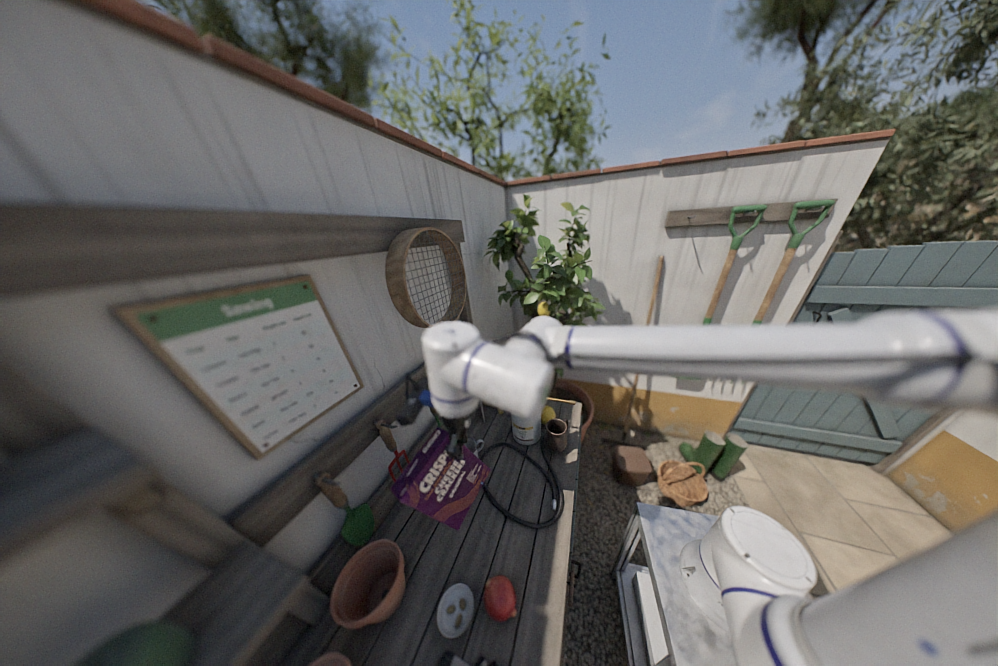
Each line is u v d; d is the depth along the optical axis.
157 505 0.289
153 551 0.318
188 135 0.314
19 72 0.216
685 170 1.109
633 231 1.294
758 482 1.500
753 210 1.052
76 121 0.244
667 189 1.163
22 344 0.230
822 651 0.308
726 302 1.313
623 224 1.293
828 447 1.549
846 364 0.225
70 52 0.237
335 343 0.518
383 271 0.637
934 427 1.280
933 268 1.022
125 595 0.299
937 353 0.205
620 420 1.962
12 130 0.216
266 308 0.400
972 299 1.012
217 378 0.353
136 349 0.292
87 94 0.248
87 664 0.220
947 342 0.210
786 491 1.439
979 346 0.198
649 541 0.734
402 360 0.736
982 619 0.195
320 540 0.540
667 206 1.195
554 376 1.488
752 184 1.059
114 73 0.260
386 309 0.658
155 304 0.295
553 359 0.342
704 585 0.590
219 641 0.275
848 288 1.129
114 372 0.279
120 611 0.296
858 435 1.450
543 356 0.349
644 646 0.853
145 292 0.294
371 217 0.515
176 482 0.332
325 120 0.468
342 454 0.536
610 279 1.453
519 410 0.321
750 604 0.439
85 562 0.271
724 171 1.068
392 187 0.637
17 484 0.180
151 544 0.316
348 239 0.471
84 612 0.273
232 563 0.345
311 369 0.477
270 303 0.405
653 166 1.131
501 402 0.331
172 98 0.298
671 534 0.746
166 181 0.301
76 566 0.266
